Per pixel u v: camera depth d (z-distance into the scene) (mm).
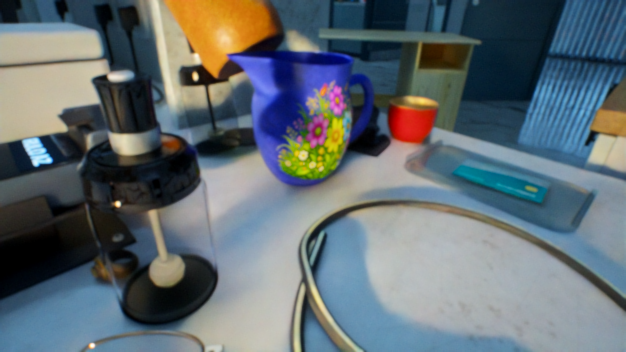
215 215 284
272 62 263
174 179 157
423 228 276
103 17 765
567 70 5488
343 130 301
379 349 178
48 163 217
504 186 335
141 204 151
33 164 215
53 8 1233
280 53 336
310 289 197
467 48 2096
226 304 202
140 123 152
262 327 188
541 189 332
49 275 214
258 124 299
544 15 3174
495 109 3270
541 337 188
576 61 6474
